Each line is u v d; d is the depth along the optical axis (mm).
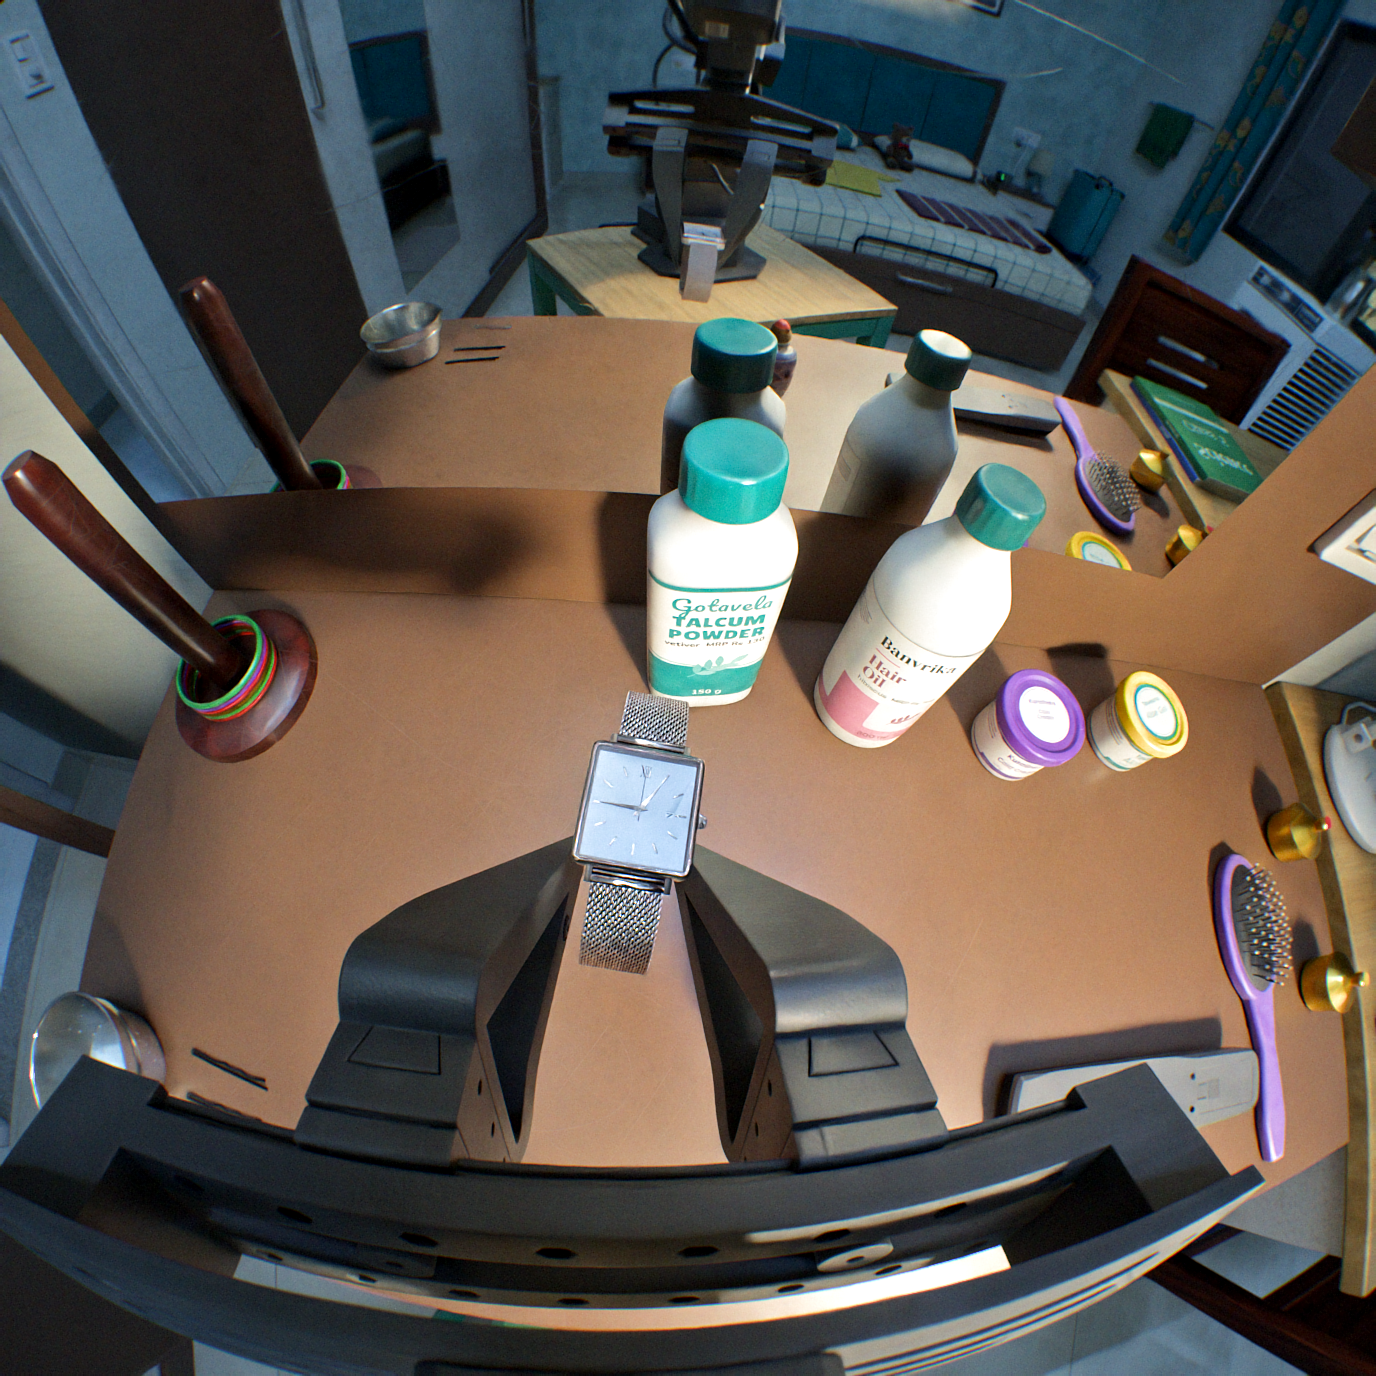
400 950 64
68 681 545
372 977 60
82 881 847
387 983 60
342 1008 59
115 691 567
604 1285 51
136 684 542
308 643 308
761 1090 69
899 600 216
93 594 362
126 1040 178
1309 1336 179
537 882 97
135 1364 342
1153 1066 225
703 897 106
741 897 95
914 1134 52
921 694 251
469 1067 57
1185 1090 214
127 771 970
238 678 282
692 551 205
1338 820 335
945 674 234
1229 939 266
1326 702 396
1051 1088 223
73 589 352
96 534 166
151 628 217
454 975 62
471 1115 56
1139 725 289
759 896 95
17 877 812
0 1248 377
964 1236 56
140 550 315
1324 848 332
